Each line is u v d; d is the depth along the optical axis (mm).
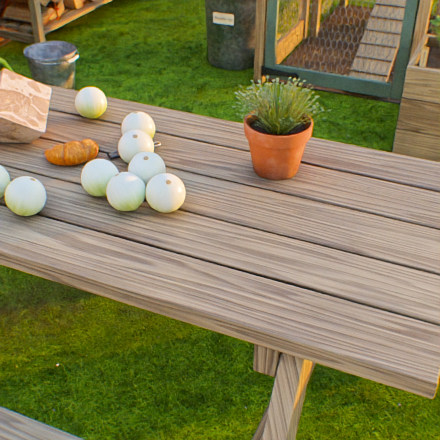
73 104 1835
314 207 1414
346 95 3718
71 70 3606
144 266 1242
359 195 1455
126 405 1900
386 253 1281
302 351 1091
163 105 3591
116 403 1906
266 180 1505
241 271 1246
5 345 2094
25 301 2267
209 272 1229
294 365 1151
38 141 1654
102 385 1961
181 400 1917
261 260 1260
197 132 1699
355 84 3603
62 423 1847
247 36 3900
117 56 4194
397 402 1916
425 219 1379
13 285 2336
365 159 1588
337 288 1194
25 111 1568
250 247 1294
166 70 4006
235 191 1465
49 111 1798
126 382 1971
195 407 1896
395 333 1100
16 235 1322
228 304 1156
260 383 1972
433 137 3015
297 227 1352
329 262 1257
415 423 1855
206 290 1187
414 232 1340
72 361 2040
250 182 1498
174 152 1612
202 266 1244
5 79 1554
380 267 1245
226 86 3811
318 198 1444
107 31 4590
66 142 1654
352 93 3719
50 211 1394
